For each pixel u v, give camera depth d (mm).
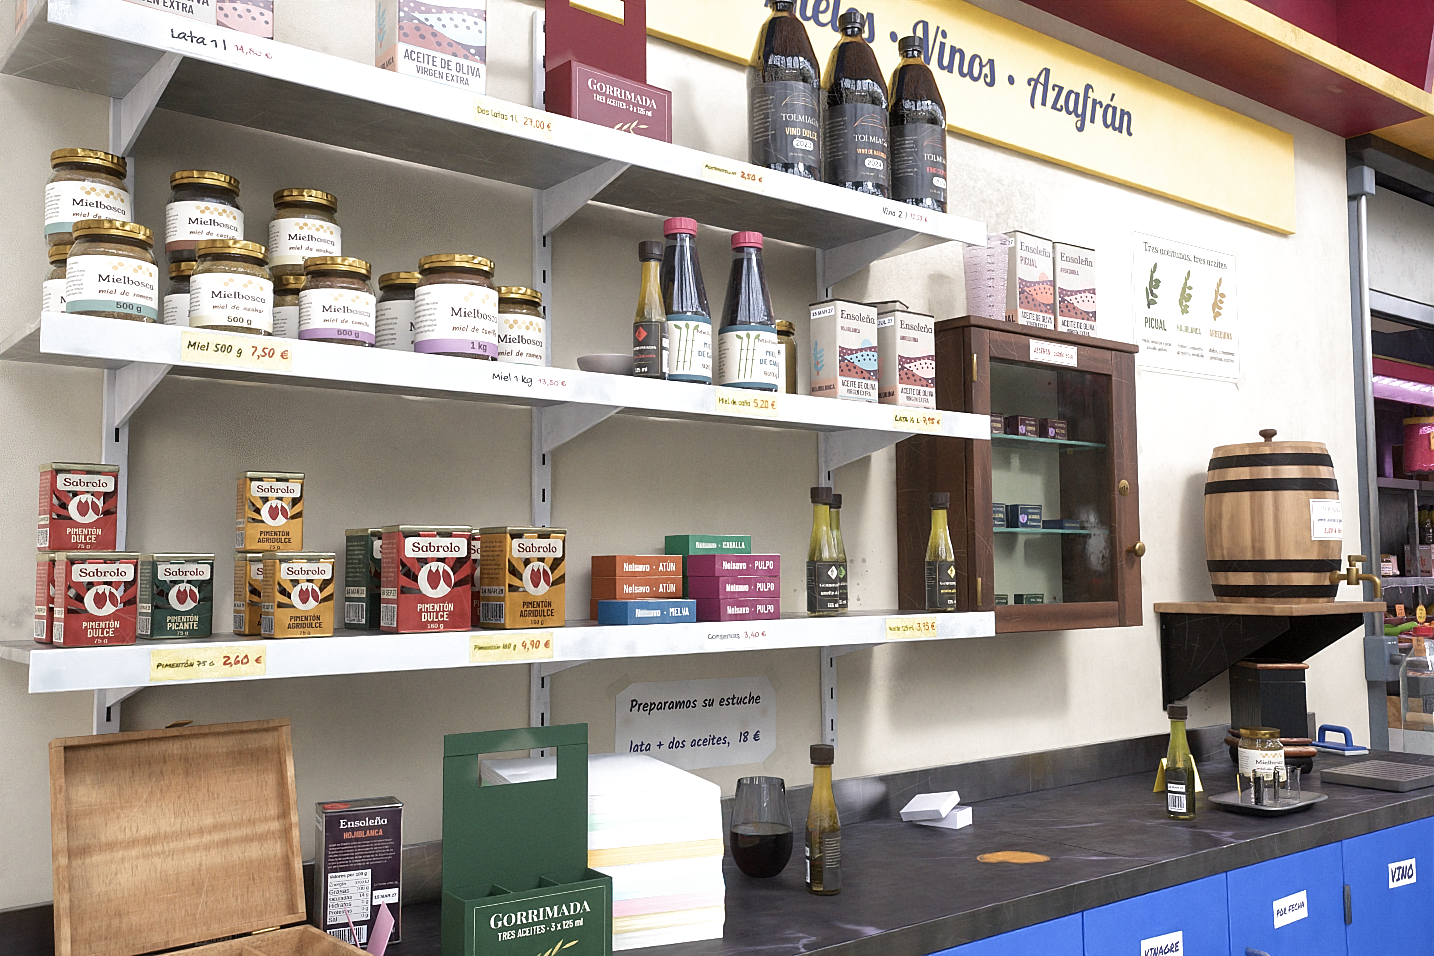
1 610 1327
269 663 1247
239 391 1490
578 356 1787
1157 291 2710
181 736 1290
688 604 1605
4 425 1338
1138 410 2643
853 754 2075
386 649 1323
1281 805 2180
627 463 1829
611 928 1299
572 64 1570
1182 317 2765
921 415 1859
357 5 1612
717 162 1643
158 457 1430
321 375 1297
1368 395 3231
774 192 1703
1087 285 2371
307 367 1288
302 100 1416
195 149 1476
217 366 1233
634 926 1378
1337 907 2081
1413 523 5744
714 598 1645
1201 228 2836
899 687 2152
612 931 1299
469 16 1460
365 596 1472
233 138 1504
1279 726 2540
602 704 1778
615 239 1839
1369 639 3177
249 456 1493
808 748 2014
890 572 2155
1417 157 3406
